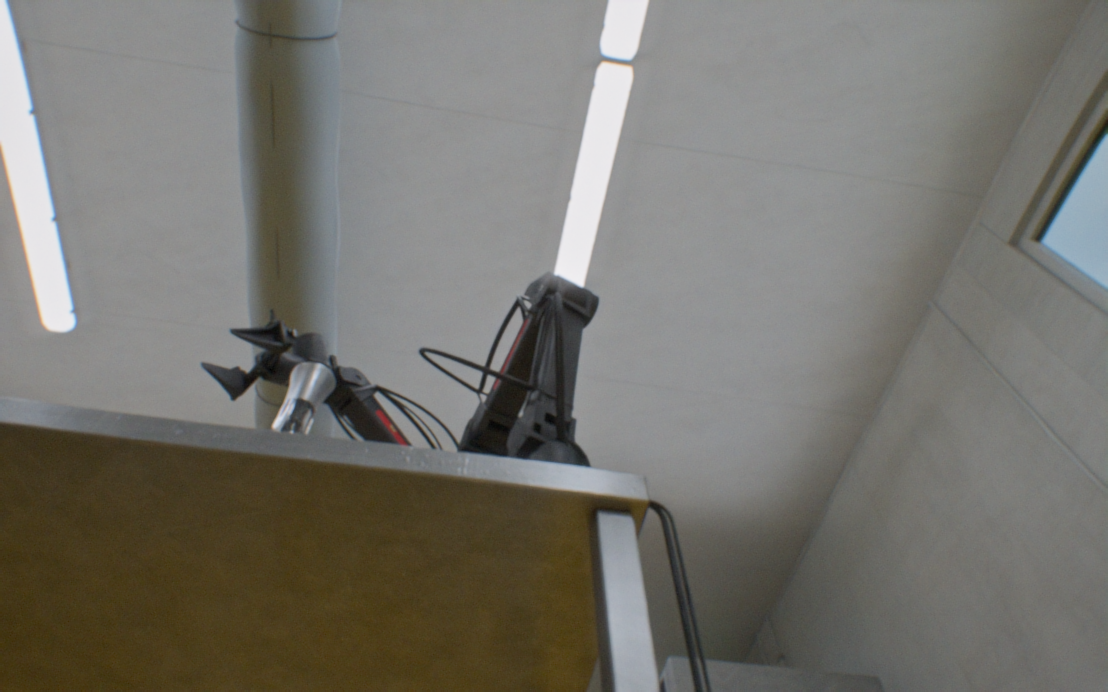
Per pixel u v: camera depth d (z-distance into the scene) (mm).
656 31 2707
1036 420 2588
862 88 2817
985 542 2781
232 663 866
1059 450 2497
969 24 2691
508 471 728
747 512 4034
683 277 3253
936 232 3137
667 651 4695
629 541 696
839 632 3701
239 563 772
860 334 3413
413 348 3460
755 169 2988
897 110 2861
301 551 763
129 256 3203
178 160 2973
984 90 2818
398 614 817
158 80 2804
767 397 3611
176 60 2765
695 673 619
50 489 716
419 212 3088
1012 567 2631
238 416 3678
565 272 3135
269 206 2567
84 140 2928
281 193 2540
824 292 3294
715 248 3177
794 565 4260
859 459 3739
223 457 694
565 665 867
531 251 3184
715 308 3339
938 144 2932
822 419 3683
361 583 790
